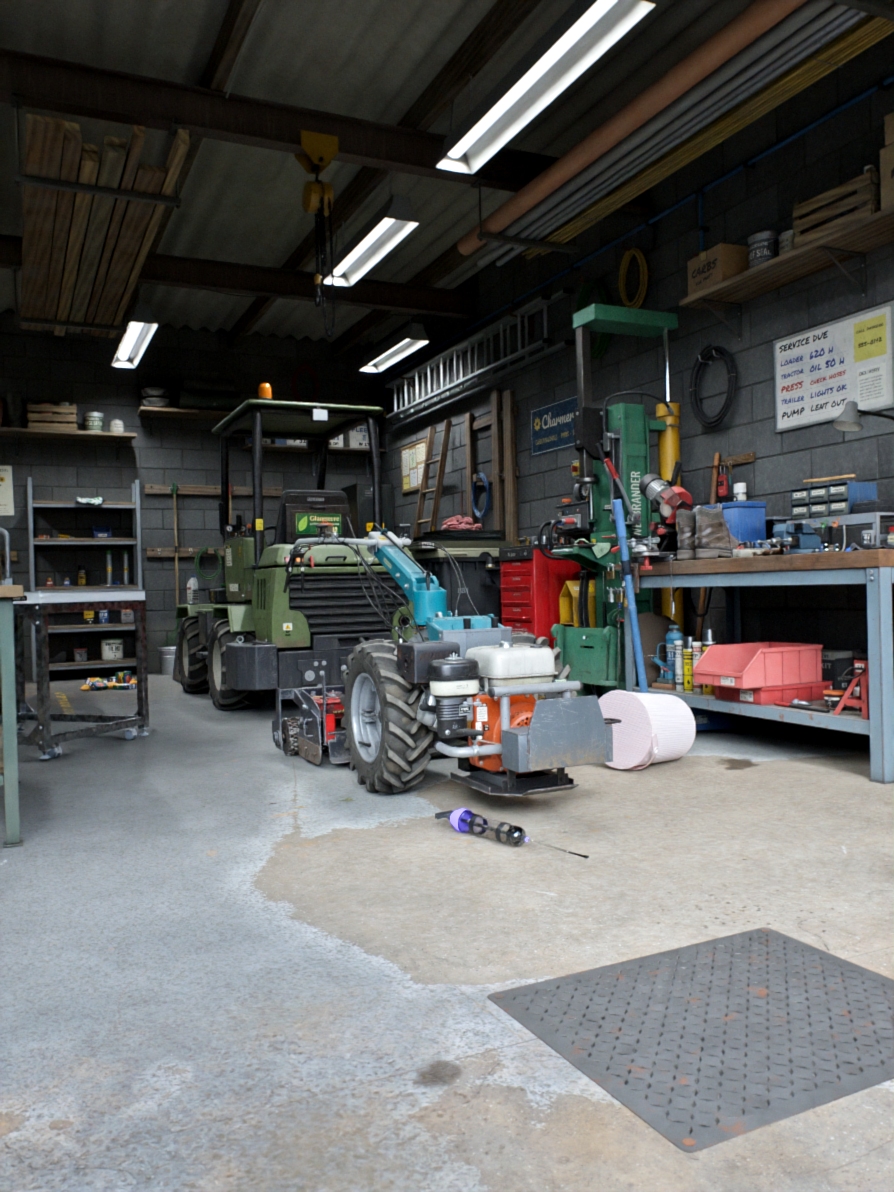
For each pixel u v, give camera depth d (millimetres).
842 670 4317
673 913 2153
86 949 2023
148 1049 1570
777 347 4862
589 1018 1639
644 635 4891
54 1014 1711
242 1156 1265
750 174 5017
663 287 5703
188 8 4286
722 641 5309
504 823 2766
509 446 7396
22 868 2644
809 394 4676
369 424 6456
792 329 4779
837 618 4565
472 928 2090
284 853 2728
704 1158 1235
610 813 3106
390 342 8393
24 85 4326
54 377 8860
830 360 4552
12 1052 1572
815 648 4159
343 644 5756
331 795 3486
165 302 8562
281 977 1850
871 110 4318
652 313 5282
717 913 2145
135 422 9165
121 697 7050
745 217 5060
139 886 2453
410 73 4829
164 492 9237
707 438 5380
